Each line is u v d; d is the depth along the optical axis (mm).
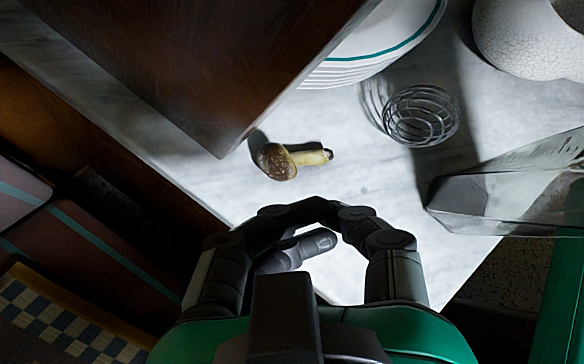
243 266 171
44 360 551
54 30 312
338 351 101
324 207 213
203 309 139
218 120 256
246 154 339
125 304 674
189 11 171
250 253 187
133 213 1135
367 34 321
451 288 373
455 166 398
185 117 292
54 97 446
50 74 306
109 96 316
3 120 553
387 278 156
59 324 572
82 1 231
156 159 318
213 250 175
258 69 176
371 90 385
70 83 309
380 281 156
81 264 665
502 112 427
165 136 323
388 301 129
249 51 168
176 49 209
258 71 177
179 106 280
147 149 317
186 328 123
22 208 579
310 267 338
